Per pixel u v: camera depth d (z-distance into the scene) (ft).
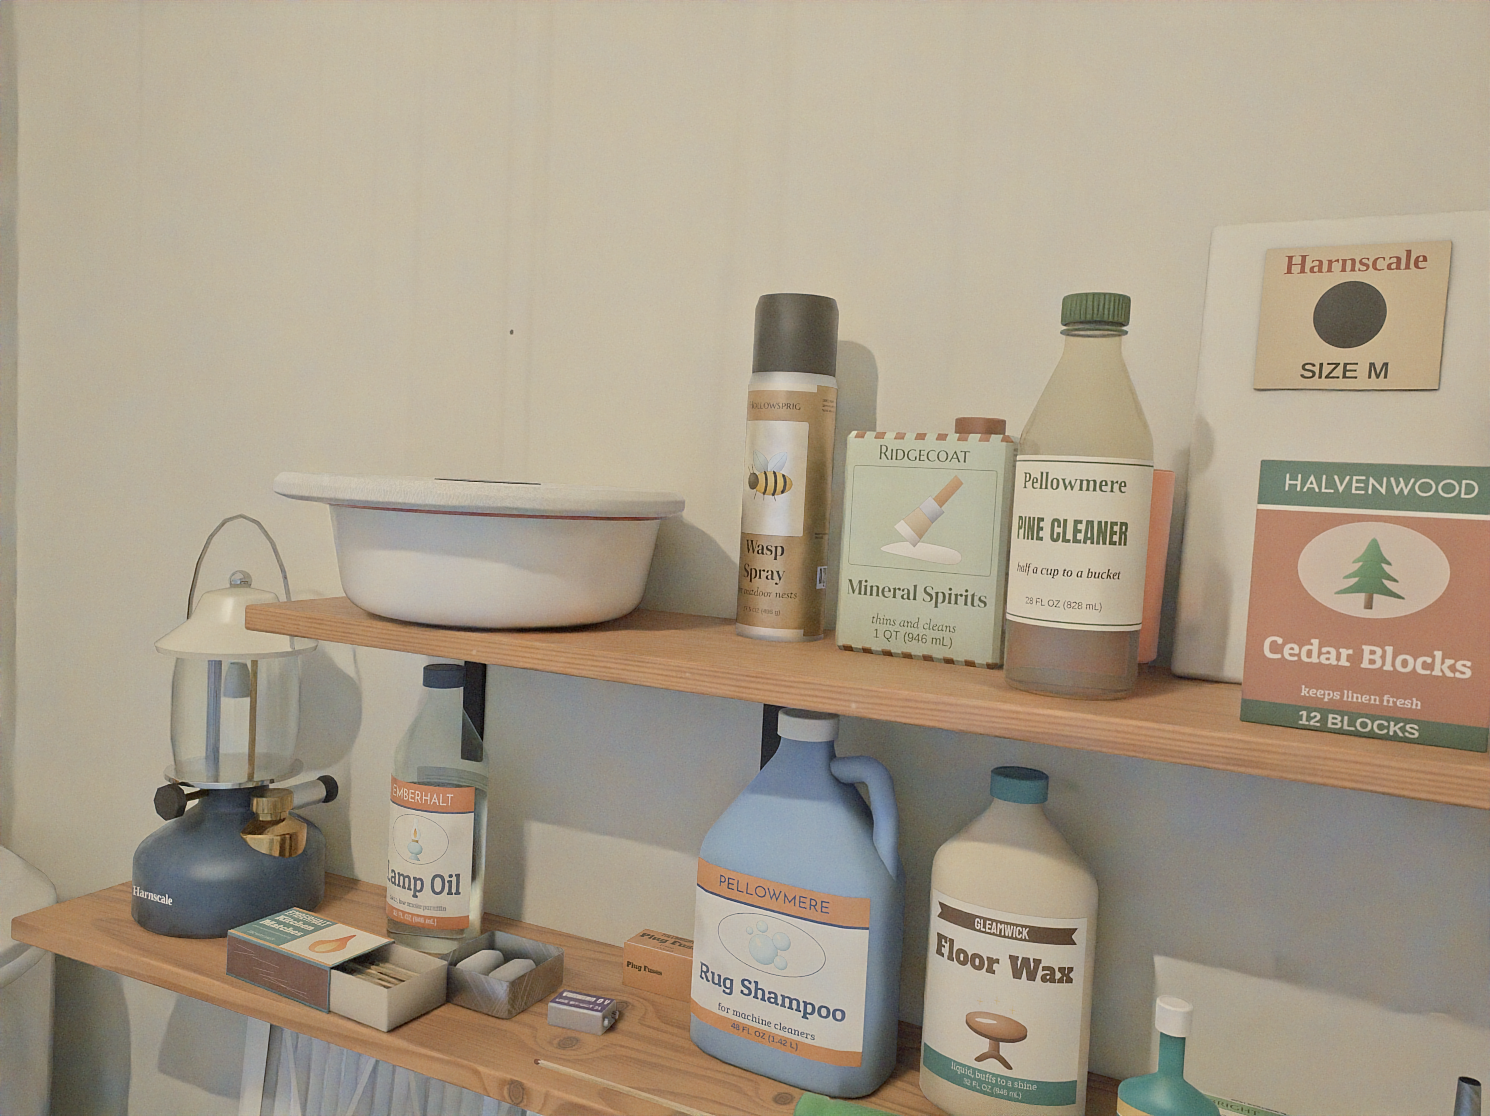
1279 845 2.625
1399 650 1.960
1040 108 2.792
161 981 3.155
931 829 2.979
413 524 2.585
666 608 3.299
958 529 2.532
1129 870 2.768
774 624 2.783
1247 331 2.511
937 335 2.922
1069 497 2.158
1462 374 2.337
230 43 3.955
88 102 4.275
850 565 2.664
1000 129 2.835
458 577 2.598
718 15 3.156
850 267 3.017
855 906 2.586
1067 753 2.821
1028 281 2.819
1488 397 2.316
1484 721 1.913
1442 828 2.487
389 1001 2.817
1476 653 1.913
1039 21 2.787
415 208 3.640
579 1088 2.617
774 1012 2.670
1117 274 2.729
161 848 3.378
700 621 3.096
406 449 3.695
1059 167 2.778
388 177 3.682
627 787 3.379
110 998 4.414
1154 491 2.432
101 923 3.408
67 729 4.471
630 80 3.284
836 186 3.026
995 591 2.495
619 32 3.293
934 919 2.610
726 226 3.170
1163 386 2.693
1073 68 2.756
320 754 3.907
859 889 2.588
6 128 4.480
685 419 3.248
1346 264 2.431
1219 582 2.500
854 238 3.009
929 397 2.937
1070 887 2.476
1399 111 2.473
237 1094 4.134
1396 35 2.472
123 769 4.340
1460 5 2.422
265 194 3.916
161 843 3.399
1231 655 2.481
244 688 3.507
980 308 2.872
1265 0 2.576
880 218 2.977
